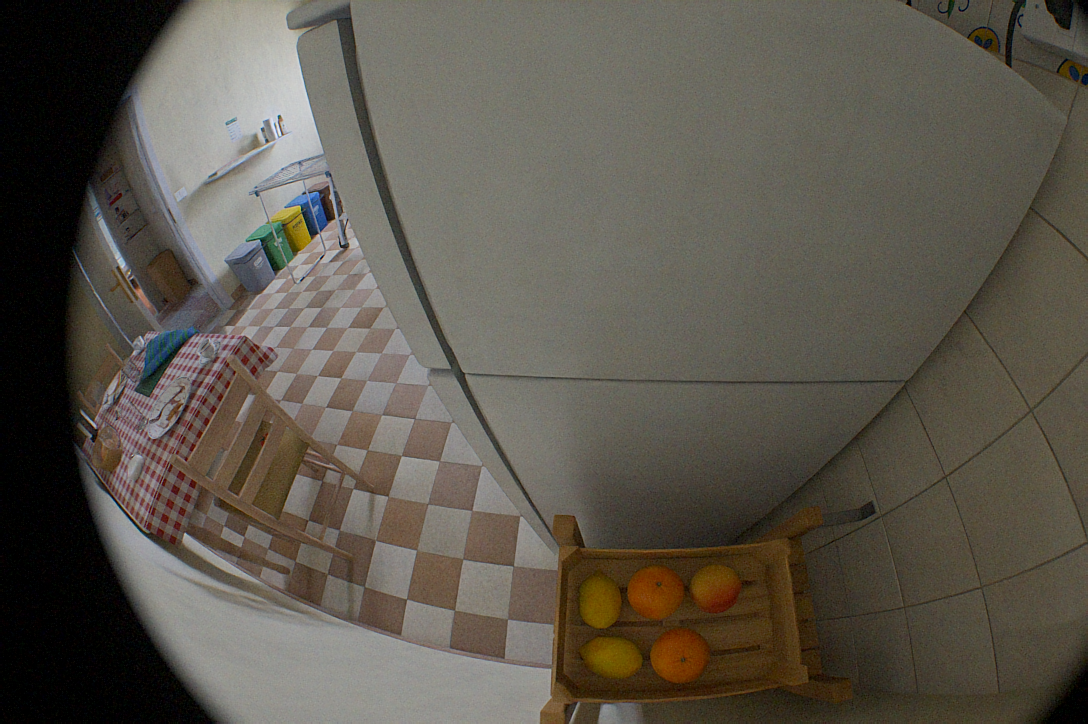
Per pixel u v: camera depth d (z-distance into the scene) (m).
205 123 1.295
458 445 1.433
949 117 0.148
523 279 0.256
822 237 0.226
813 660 0.357
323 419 1.433
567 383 0.351
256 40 1.429
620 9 0.130
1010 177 0.166
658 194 0.208
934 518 0.331
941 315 0.277
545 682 0.630
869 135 0.169
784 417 0.404
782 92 0.158
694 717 0.383
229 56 1.230
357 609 0.888
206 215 1.588
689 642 0.338
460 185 0.199
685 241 0.233
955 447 0.320
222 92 1.340
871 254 0.233
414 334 0.298
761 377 0.344
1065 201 0.165
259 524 0.797
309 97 0.139
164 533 0.372
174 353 0.708
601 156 0.190
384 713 0.239
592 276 0.255
